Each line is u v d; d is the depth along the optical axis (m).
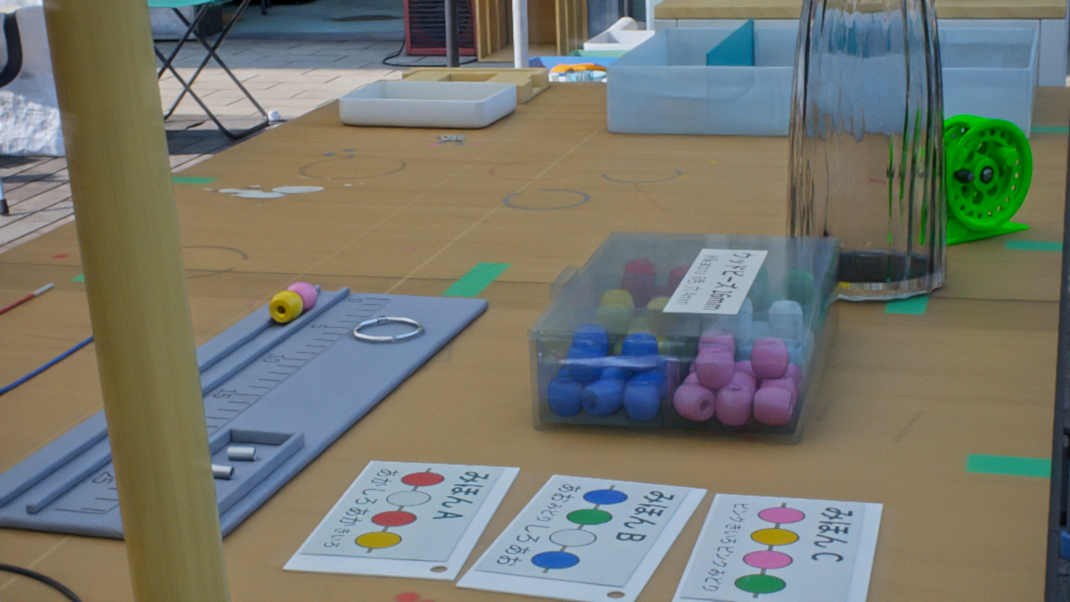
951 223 0.999
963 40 1.427
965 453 0.689
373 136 1.351
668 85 1.303
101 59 0.117
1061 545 2.238
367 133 1.363
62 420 0.765
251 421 0.740
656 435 0.721
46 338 0.881
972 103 1.246
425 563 0.609
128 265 0.121
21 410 0.779
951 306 0.875
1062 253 0.964
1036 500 0.643
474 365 0.815
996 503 0.642
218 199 1.164
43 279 0.989
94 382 0.813
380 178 1.207
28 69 4.925
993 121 0.973
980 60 1.428
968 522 0.627
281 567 0.613
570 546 0.617
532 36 6.607
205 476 0.127
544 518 0.641
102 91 0.118
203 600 0.128
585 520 0.638
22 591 0.602
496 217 1.088
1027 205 1.065
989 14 1.468
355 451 0.716
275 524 0.649
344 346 0.834
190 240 1.061
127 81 0.118
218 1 5.006
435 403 0.768
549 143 1.300
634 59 1.389
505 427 0.736
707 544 0.614
